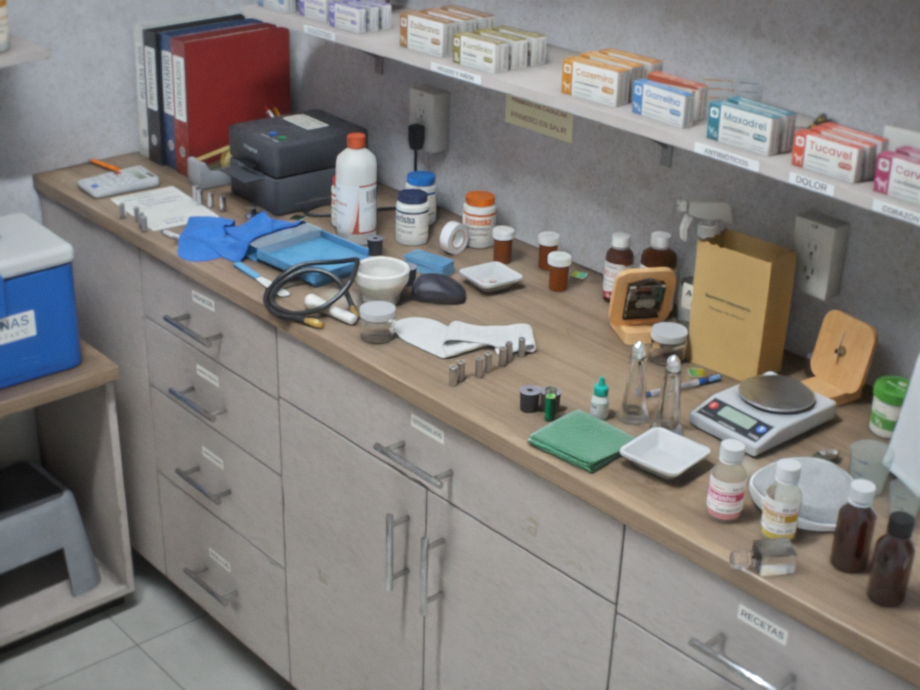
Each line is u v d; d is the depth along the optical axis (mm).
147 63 2826
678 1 2113
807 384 1989
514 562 1947
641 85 1936
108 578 2927
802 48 1964
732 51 2062
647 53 2192
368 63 2750
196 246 2453
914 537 1656
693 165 2186
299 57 2926
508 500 1917
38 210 2880
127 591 2907
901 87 1857
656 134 1900
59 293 2558
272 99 2894
